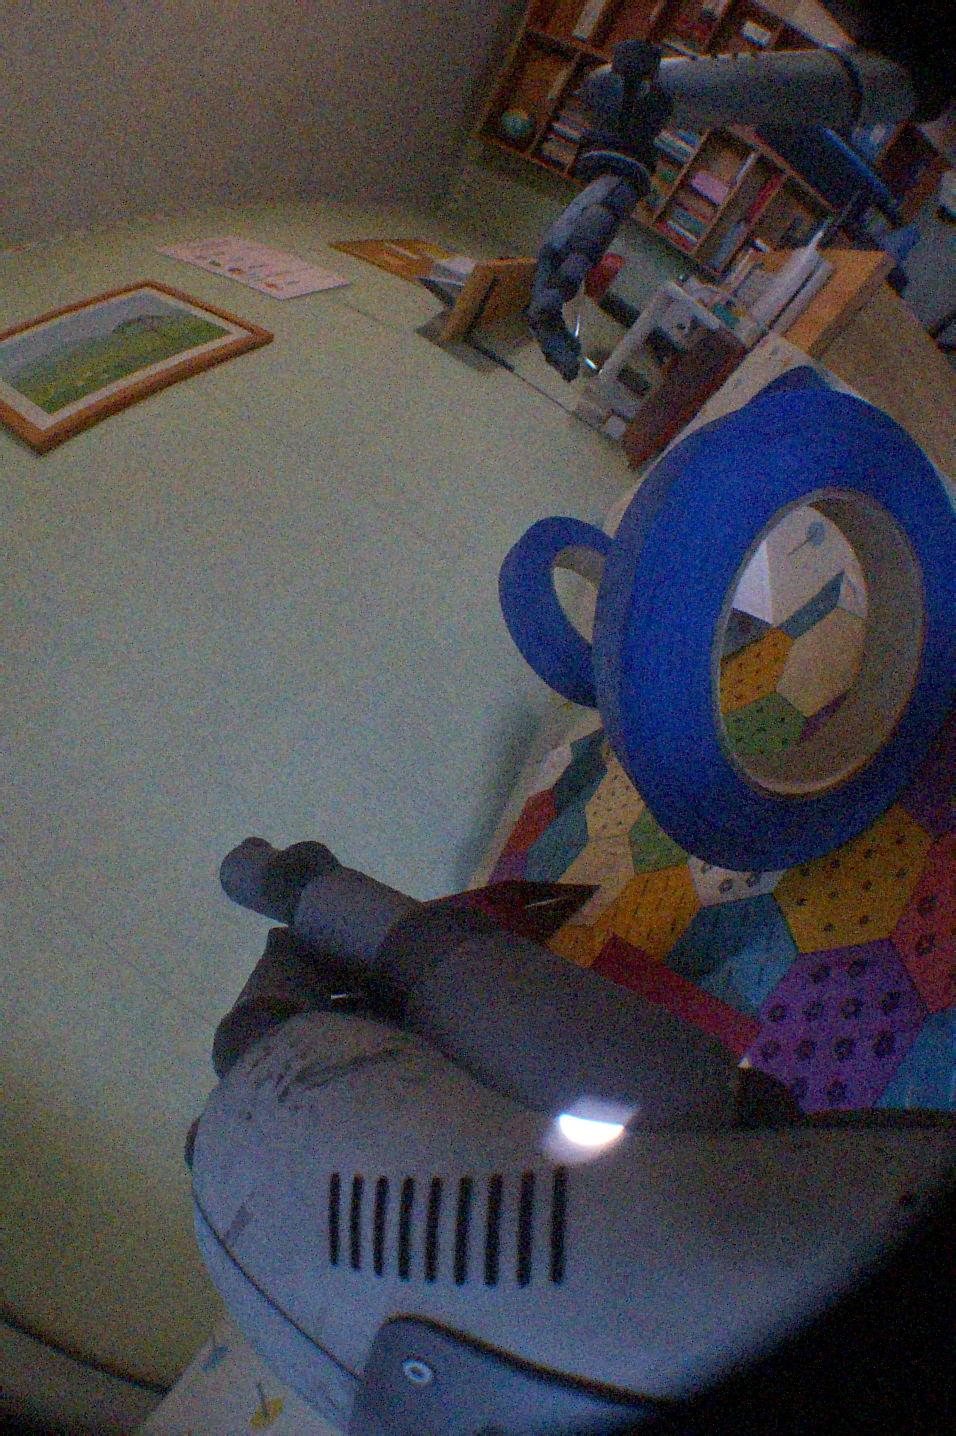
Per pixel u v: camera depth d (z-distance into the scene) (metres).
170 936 0.295
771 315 0.503
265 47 0.712
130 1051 0.243
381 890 0.072
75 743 0.343
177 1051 0.252
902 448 0.053
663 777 0.091
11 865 0.284
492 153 1.818
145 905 0.301
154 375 0.561
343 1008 0.097
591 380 0.987
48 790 0.319
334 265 1.012
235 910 0.317
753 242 1.214
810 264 0.381
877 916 0.056
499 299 0.926
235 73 0.754
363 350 0.766
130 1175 0.188
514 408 0.815
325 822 0.367
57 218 0.817
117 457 0.494
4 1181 0.152
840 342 0.366
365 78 1.033
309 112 1.060
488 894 0.180
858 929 0.059
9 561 0.398
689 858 0.145
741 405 0.312
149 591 0.424
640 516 0.090
